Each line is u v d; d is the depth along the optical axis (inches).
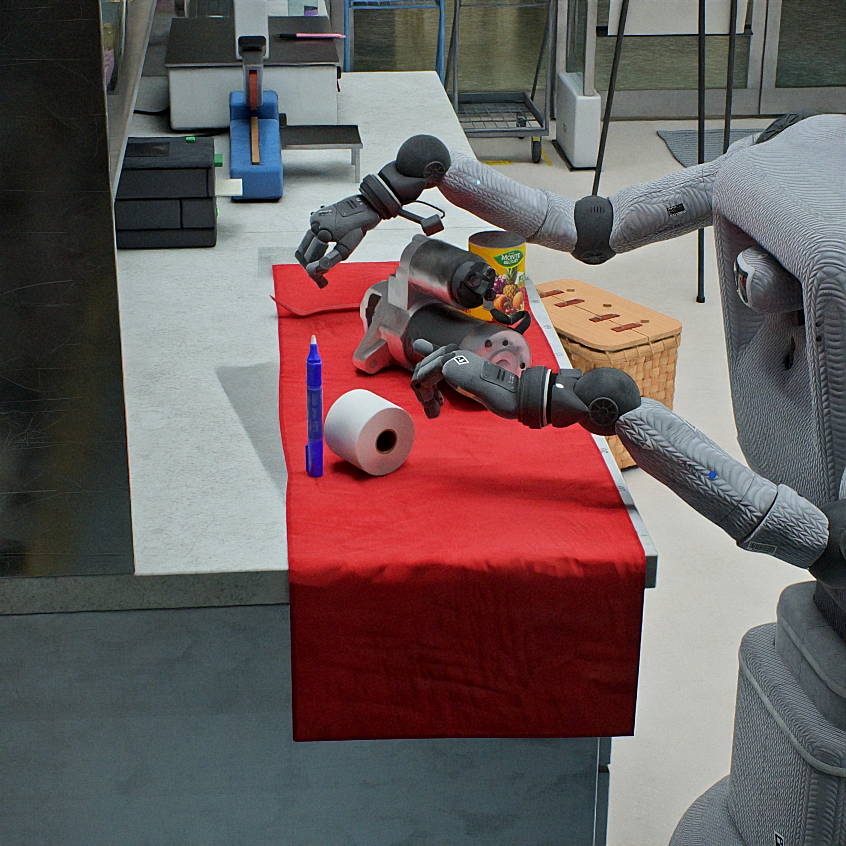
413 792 75.10
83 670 71.51
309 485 77.34
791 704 93.32
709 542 149.86
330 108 131.62
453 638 72.23
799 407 85.68
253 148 118.37
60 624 70.64
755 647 98.48
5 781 73.12
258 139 120.53
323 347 92.30
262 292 100.09
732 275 91.02
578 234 99.77
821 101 282.18
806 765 91.24
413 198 94.69
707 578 144.13
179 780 73.85
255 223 111.80
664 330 158.97
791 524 73.85
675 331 159.23
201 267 103.98
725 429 171.23
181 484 77.45
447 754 74.54
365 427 76.74
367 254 106.31
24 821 73.93
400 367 89.83
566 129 258.09
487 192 96.29
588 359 157.09
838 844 91.41
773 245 82.74
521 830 76.32
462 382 74.42
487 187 96.19
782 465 88.63
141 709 72.42
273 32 139.31
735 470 74.12
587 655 72.95
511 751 74.77
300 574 70.62
